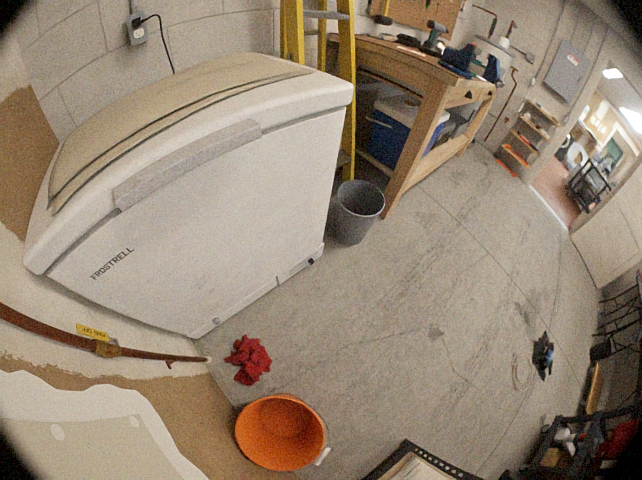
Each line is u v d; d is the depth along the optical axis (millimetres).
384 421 683
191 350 738
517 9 648
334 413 705
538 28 622
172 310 517
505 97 1499
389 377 800
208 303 640
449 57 510
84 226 196
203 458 278
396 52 587
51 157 262
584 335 786
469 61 466
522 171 1787
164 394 369
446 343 885
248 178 404
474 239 1255
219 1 377
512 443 479
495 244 1251
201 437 349
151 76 444
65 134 314
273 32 596
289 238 710
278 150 403
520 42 920
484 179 1668
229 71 344
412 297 1017
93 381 180
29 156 159
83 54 201
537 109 1243
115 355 267
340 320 938
